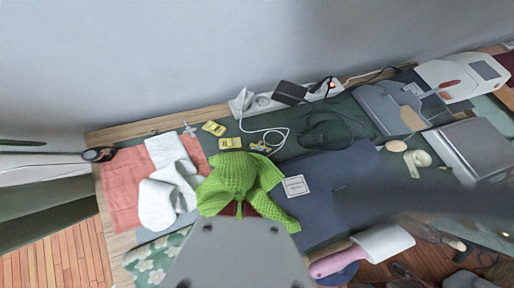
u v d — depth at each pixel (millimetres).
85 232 836
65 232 827
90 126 323
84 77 189
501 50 541
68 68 170
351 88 417
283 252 80
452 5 262
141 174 295
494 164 337
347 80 412
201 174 306
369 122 387
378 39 305
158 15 142
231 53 222
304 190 295
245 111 319
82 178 271
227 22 170
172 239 256
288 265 72
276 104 332
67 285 761
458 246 218
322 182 304
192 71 238
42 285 752
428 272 940
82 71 179
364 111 396
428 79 351
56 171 670
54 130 296
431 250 983
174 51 189
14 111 213
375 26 258
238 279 62
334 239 293
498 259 999
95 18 130
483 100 545
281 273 67
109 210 271
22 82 171
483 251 1013
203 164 311
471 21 346
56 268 777
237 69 268
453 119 417
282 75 343
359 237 275
